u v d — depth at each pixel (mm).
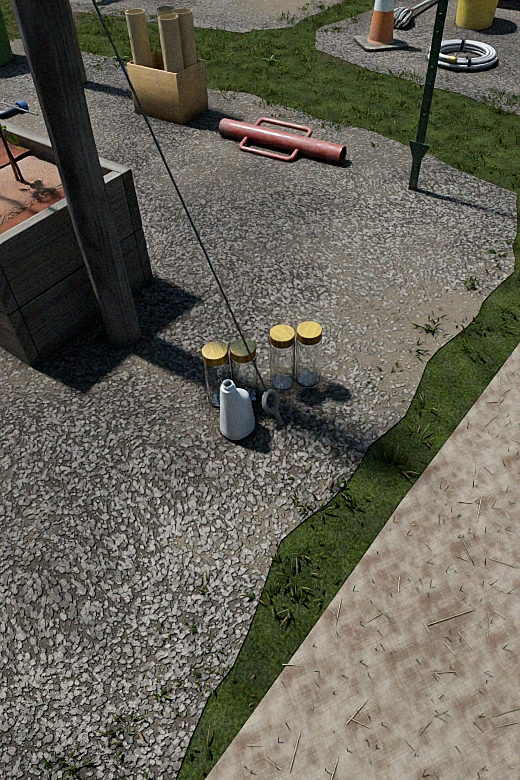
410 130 2681
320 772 1010
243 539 1320
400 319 1799
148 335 1788
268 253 2053
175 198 2326
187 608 1217
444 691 1092
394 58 3314
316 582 1250
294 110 2858
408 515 1347
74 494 1414
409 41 3507
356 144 2592
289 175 2421
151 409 1588
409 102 2875
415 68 3200
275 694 1100
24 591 1252
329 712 1075
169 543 1319
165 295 1915
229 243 2102
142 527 1348
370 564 1270
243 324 1807
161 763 1027
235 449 1489
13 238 1472
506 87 2995
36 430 1552
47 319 1683
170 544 1317
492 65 3210
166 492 1410
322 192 2320
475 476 1411
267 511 1366
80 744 1050
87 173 1350
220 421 1483
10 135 1629
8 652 1165
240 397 1418
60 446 1513
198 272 1992
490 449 1463
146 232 2169
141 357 1724
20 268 1530
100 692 1110
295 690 1103
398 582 1240
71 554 1308
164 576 1267
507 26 3673
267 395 1483
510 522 1325
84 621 1205
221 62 3356
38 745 1050
